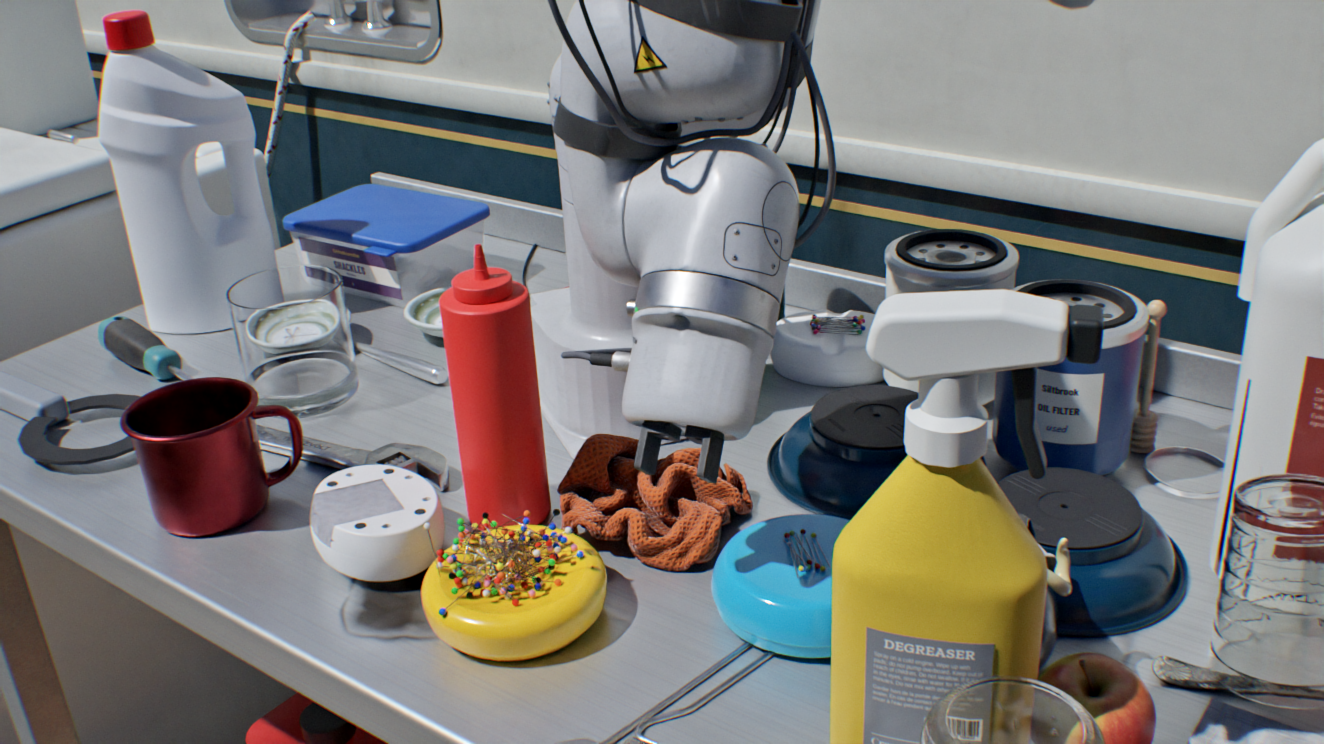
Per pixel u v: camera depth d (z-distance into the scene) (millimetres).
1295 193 686
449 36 1874
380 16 2032
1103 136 1353
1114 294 856
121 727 1548
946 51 1424
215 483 854
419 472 921
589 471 854
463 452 839
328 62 2058
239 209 1162
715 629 754
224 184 1495
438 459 917
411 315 1136
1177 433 925
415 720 700
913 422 544
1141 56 1298
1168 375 969
